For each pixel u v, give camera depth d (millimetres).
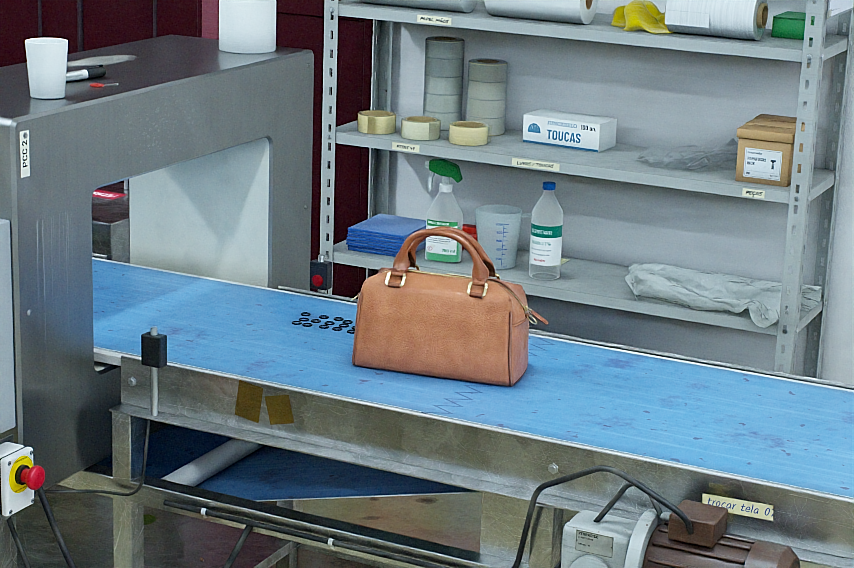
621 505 2847
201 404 3166
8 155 2932
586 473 2724
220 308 3533
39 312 3050
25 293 3009
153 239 3834
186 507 3165
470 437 2941
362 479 3199
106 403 3266
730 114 4745
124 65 3469
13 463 2967
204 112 3413
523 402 3064
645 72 4823
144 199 3821
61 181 3051
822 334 4725
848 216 4667
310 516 3106
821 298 4695
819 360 4748
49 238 3045
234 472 3420
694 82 4769
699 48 4393
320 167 5359
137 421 3219
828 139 4623
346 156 5311
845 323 4734
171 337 3344
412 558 2989
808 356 4776
